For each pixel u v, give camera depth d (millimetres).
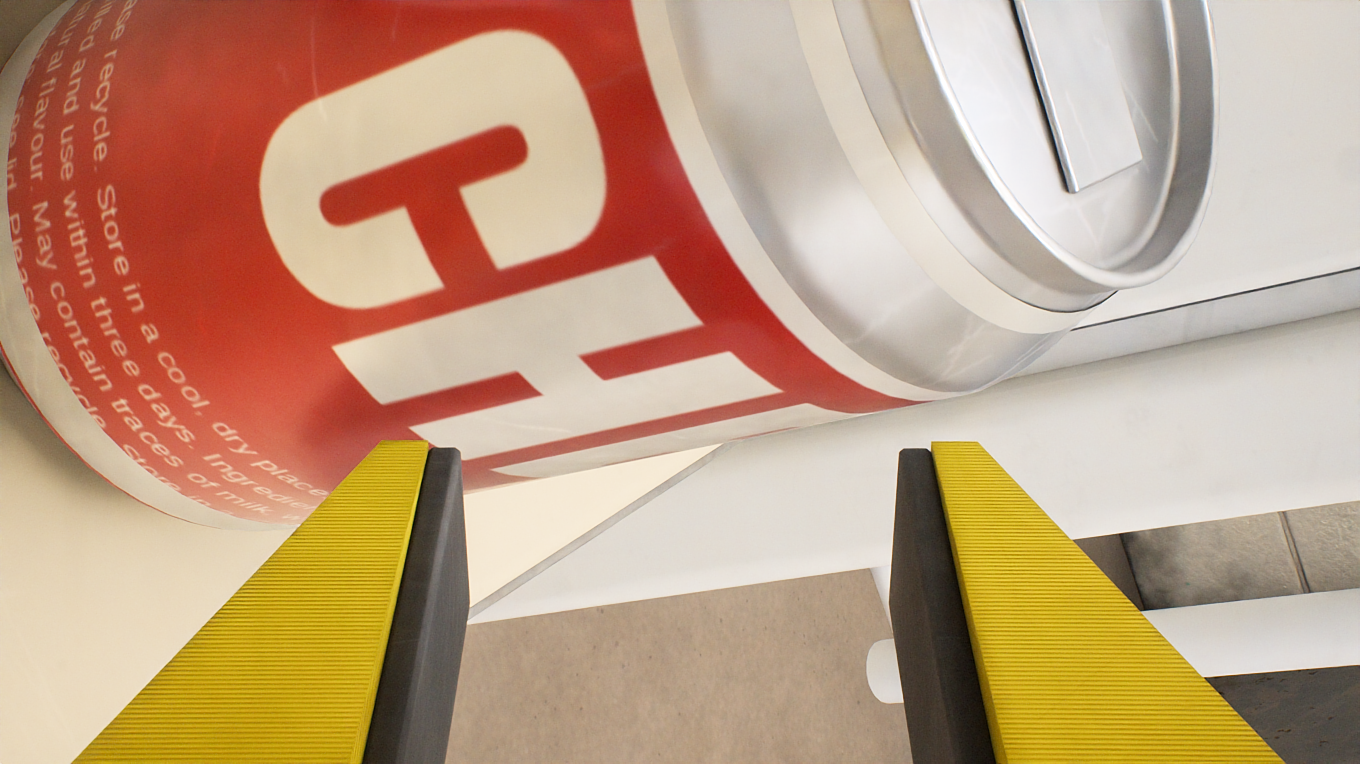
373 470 117
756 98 144
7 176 199
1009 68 155
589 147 152
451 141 160
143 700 97
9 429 215
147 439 200
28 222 196
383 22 164
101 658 219
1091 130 162
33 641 213
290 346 180
